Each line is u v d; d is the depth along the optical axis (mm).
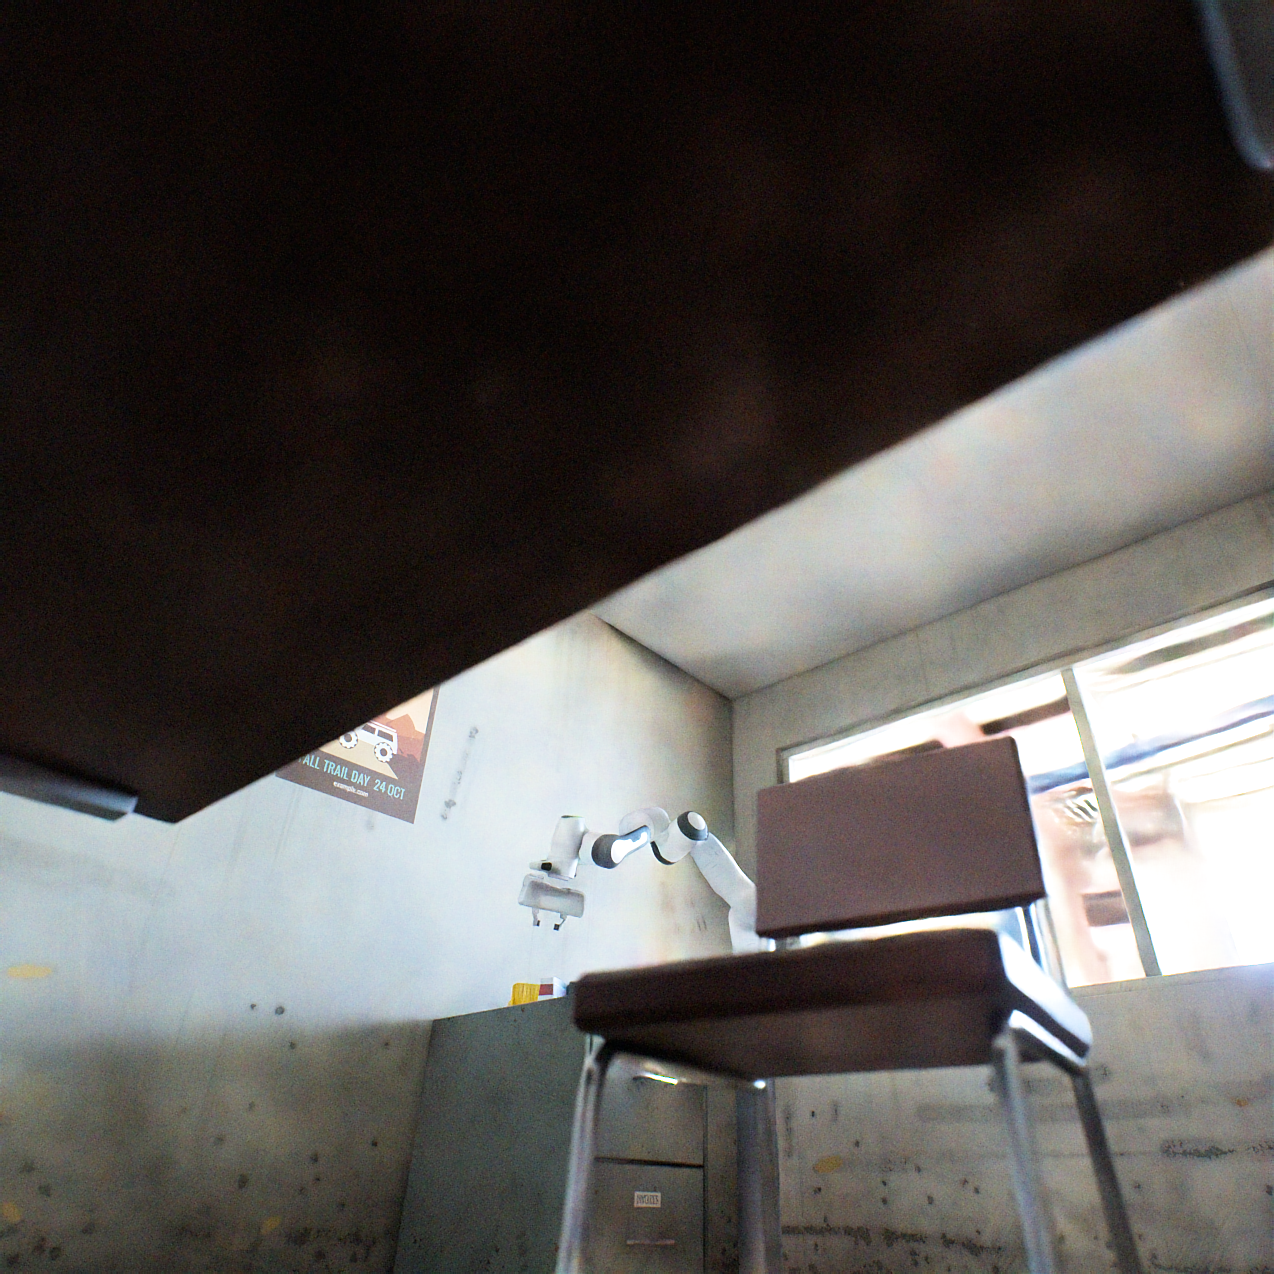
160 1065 1914
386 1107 2259
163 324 506
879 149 416
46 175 434
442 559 685
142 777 1046
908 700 3598
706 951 3457
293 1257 1976
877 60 383
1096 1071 2581
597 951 3013
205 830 2164
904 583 3476
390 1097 2277
